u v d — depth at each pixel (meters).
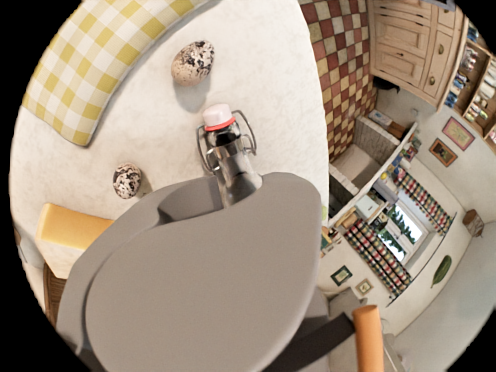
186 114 0.099
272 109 0.142
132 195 0.083
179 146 0.114
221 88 0.101
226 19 0.061
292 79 0.126
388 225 1.727
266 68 0.106
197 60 0.059
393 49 0.739
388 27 0.582
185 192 0.070
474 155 0.599
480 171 0.556
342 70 1.051
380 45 0.822
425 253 1.140
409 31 0.444
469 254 0.618
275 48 0.095
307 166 0.264
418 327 0.613
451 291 0.564
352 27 0.710
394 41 0.657
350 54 0.938
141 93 0.067
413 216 1.580
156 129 0.092
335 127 1.654
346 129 1.833
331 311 1.126
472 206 0.784
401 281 1.147
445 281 0.775
